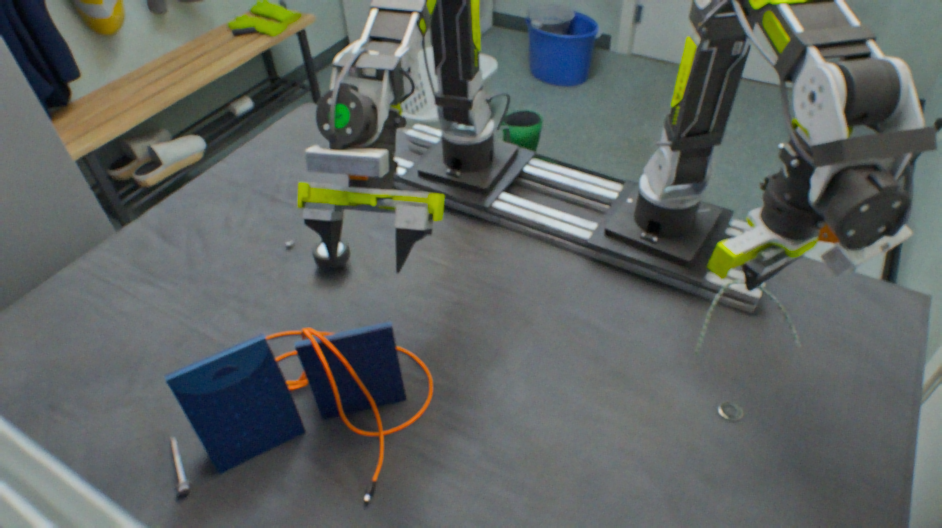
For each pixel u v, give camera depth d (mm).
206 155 2485
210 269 1049
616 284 988
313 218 780
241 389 746
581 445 791
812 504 726
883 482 742
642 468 766
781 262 657
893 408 812
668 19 3045
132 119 2121
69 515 177
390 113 746
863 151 506
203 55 2459
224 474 782
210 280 1030
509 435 805
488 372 877
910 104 516
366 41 757
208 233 1116
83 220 1114
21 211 1017
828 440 783
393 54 729
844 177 533
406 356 903
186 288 1019
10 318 986
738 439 789
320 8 3127
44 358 926
